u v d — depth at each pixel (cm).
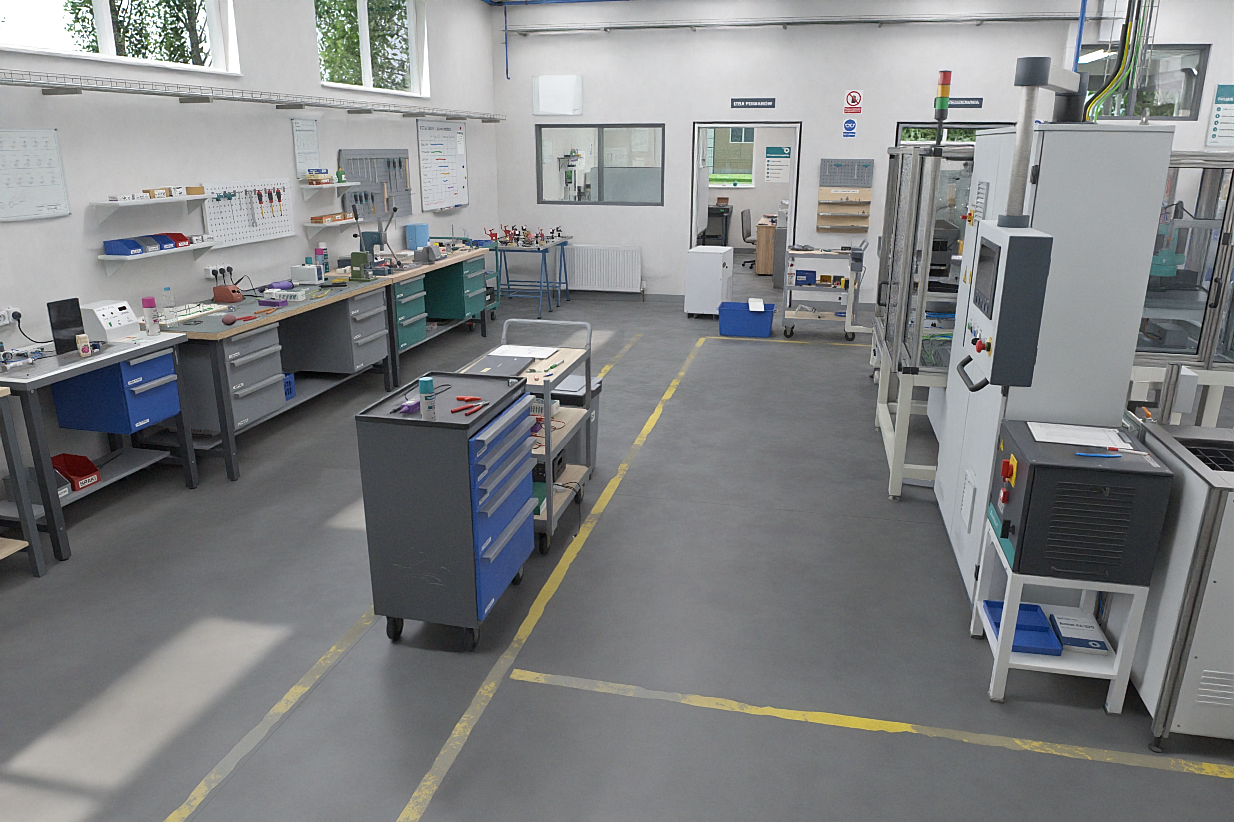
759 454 523.9
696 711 284.9
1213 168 400.1
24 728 273.0
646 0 937.9
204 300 547.3
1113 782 251.1
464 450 289.3
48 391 436.1
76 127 440.7
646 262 1024.4
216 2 550.9
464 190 940.6
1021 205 250.2
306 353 603.6
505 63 993.5
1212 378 426.0
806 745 268.4
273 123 603.5
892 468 449.6
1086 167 278.7
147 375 427.1
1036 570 272.6
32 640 322.6
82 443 459.8
